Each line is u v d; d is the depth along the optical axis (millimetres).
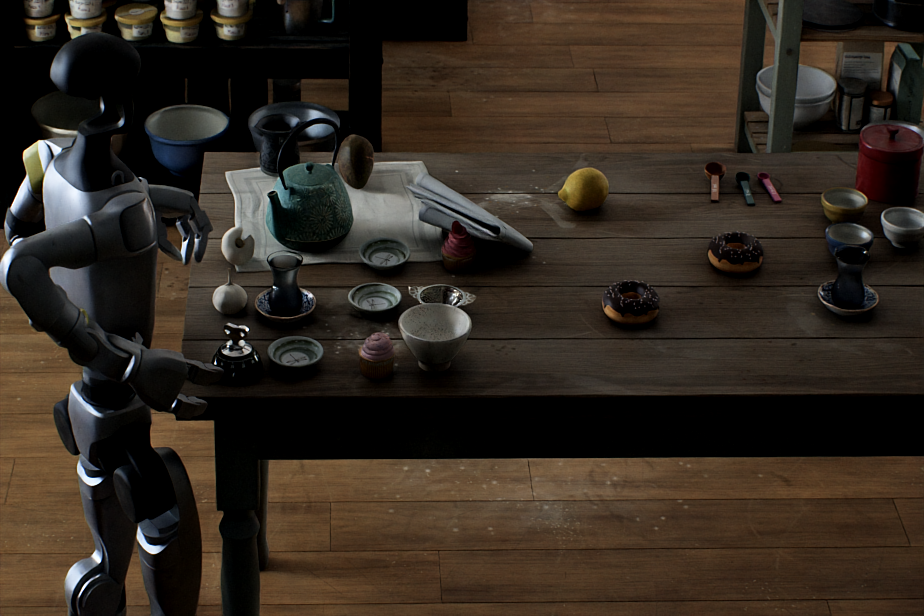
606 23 7341
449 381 3664
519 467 5025
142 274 3521
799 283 3986
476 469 5014
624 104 6777
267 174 4310
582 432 3750
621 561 4721
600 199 4187
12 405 5202
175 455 3647
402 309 3870
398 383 3655
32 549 4708
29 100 6284
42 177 3609
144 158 6120
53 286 3356
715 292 3950
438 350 3637
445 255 3981
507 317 3854
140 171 6049
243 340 3680
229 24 5802
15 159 5890
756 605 4598
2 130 5856
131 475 3604
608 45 7180
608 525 4835
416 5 7147
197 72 5820
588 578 4665
